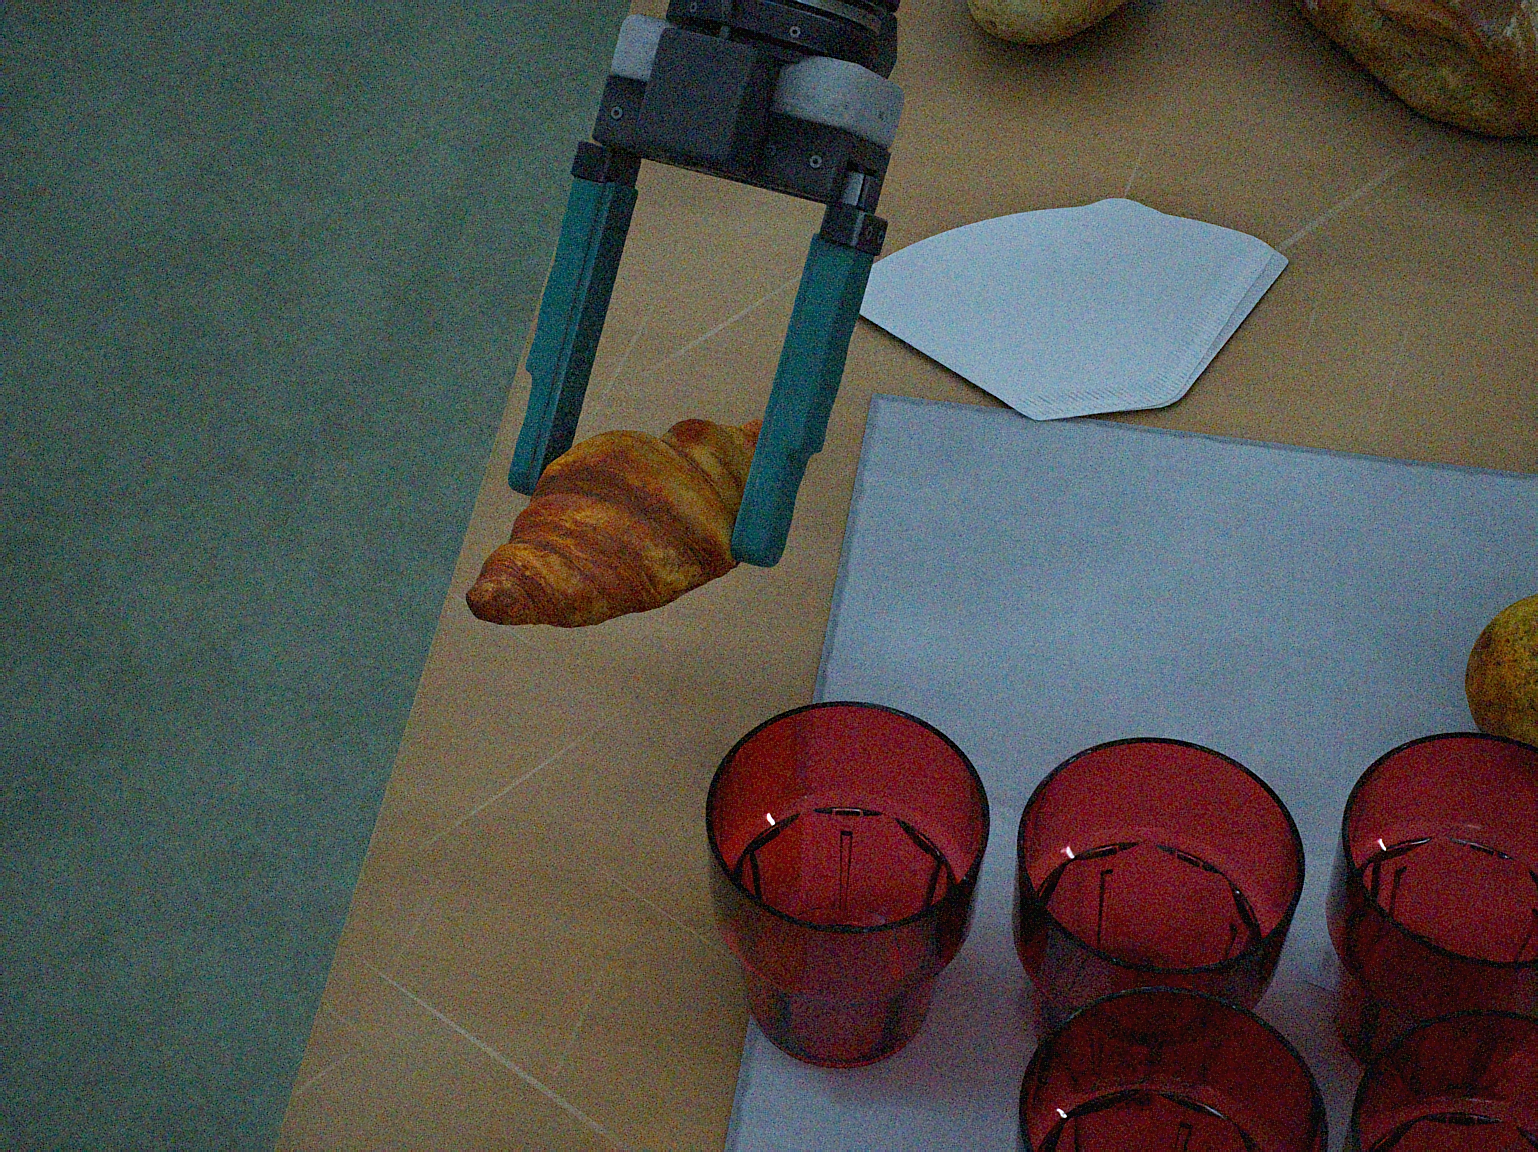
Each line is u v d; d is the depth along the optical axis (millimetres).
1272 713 977
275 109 2157
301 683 1799
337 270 2044
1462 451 1059
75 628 1827
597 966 909
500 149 2130
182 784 1747
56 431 1939
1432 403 1075
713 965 910
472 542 1025
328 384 1970
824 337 845
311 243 2062
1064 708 978
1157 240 1124
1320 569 1019
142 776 1751
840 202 842
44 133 2137
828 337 845
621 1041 892
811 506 1038
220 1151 1584
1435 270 1122
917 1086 881
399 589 1851
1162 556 1023
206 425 1944
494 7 2239
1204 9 1227
